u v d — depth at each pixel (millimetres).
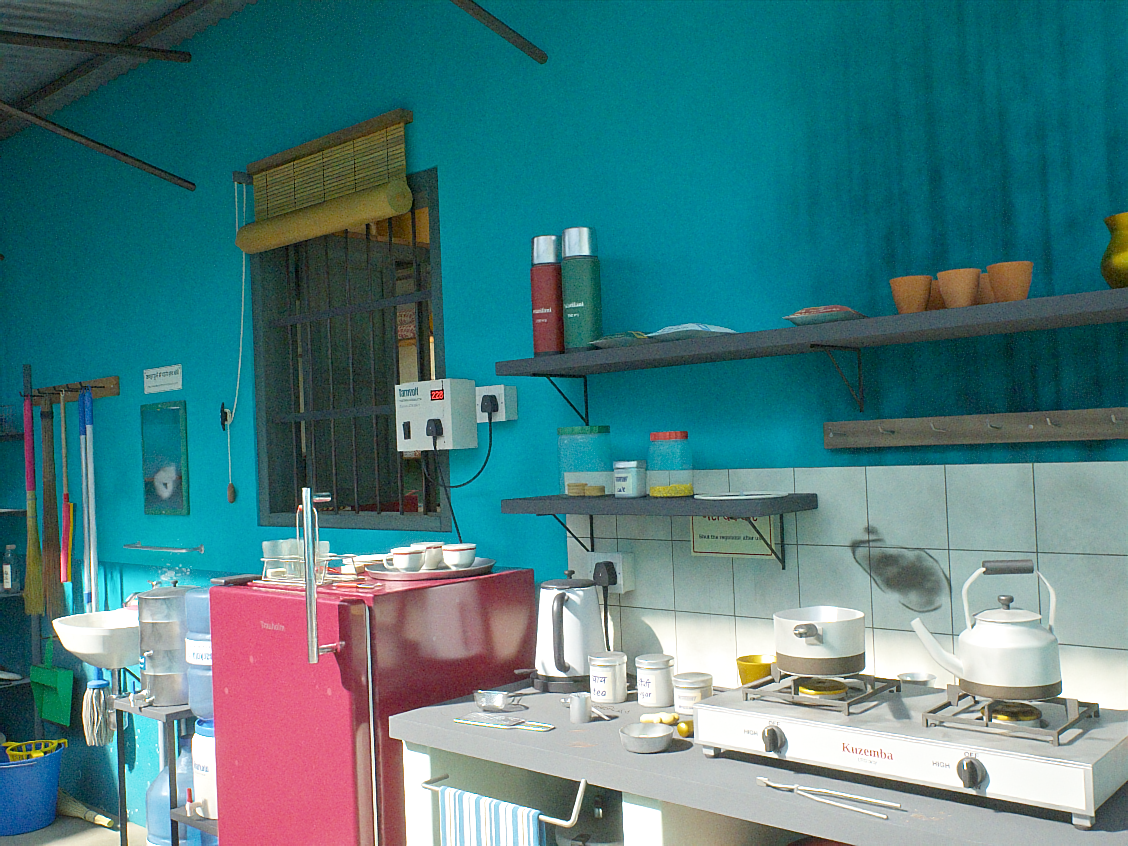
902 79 1960
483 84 2680
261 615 2322
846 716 1625
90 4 3175
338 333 3556
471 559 2477
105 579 4078
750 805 1560
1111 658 1737
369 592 2203
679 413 2302
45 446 4197
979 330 1761
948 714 1612
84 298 4153
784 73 2120
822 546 2075
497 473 2672
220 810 2447
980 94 1867
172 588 3243
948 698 1616
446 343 2788
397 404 2786
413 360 9827
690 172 2273
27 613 4359
